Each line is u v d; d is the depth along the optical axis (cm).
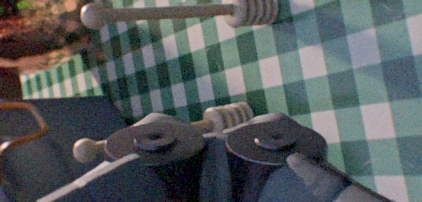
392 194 28.1
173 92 43.4
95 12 27.1
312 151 9.1
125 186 8.3
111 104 51.1
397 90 27.0
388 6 26.8
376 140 28.4
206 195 9.3
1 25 47.7
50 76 64.1
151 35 44.9
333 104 30.4
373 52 27.9
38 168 41.1
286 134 9.5
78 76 57.7
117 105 51.4
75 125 47.2
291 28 32.2
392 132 27.6
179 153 9.0
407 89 26.6
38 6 49.2
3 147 36.9
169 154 9.0
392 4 26.7
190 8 30.2
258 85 35.2
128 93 49.4
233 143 9.4
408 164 27.1
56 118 47.2
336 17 29.4
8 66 49.8
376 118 28.2
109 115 49.6
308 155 8.9
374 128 28.4
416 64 26.0
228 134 9.7
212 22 38.2
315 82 31.2
